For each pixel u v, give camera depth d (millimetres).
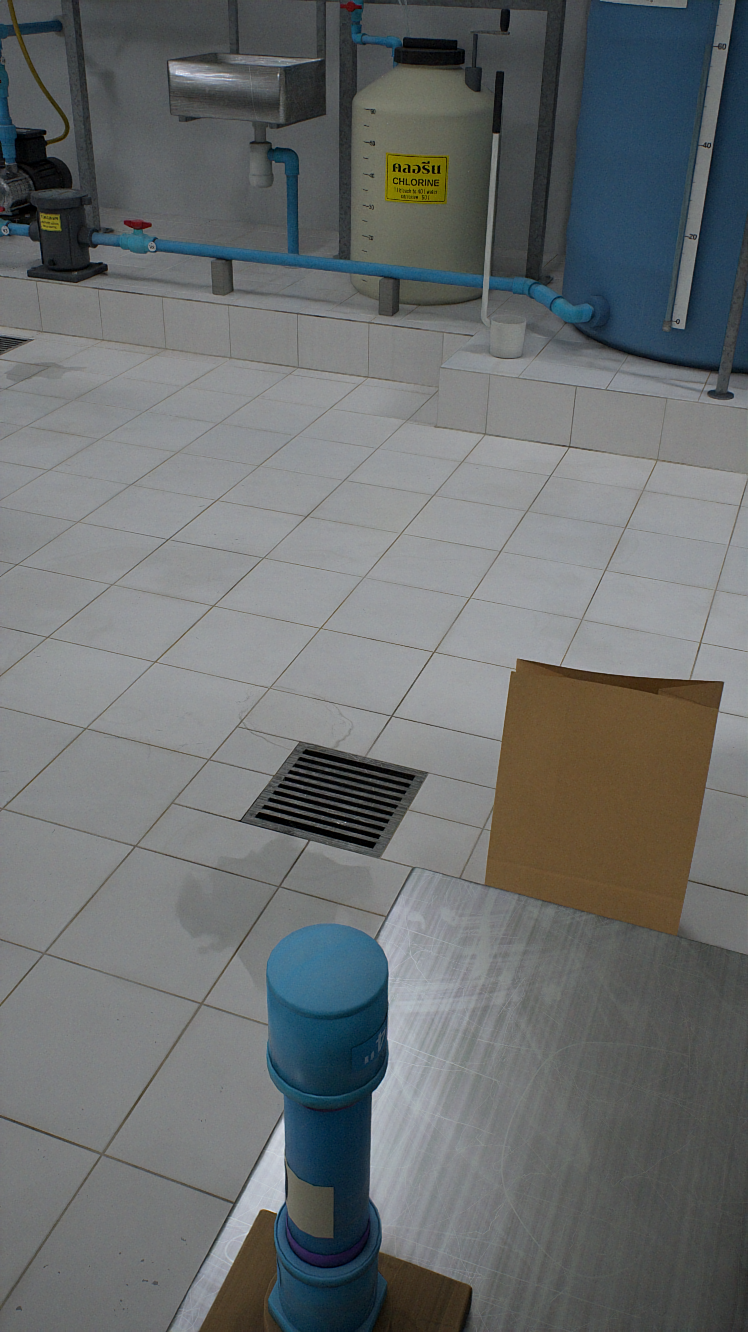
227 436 2824
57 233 3388
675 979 572
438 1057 530
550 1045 537
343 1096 323
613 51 2695
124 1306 1037
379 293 3167
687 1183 478
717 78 2494
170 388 3111
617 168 2767
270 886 1496
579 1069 526
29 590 2151
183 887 1491
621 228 2808
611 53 2704
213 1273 442
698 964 581
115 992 1343
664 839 1268
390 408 3014
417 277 3122
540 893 1339
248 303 3272
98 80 4127
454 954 583
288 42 3837
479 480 2627
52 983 1352
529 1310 433
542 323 3161
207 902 1469
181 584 2182
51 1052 1269
